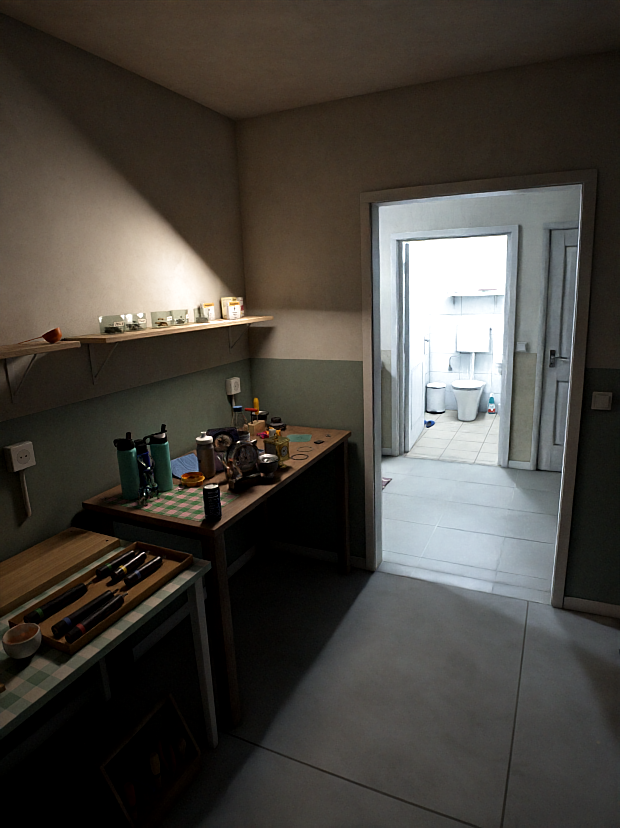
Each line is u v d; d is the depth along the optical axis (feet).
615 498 7.709
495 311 20.580
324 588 9.302
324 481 9.870
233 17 5.504
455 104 7.448
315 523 10.176
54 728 6.235
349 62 6.790
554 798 5.181
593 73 6.630
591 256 7.106
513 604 8.575
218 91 7.623
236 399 9.650
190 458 7.611
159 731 6.266
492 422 19.983
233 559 9.891
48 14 5.181
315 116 8.378
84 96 6.111
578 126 6.851
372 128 8.035
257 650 7.718
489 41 6.244
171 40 5.953
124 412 7.110
